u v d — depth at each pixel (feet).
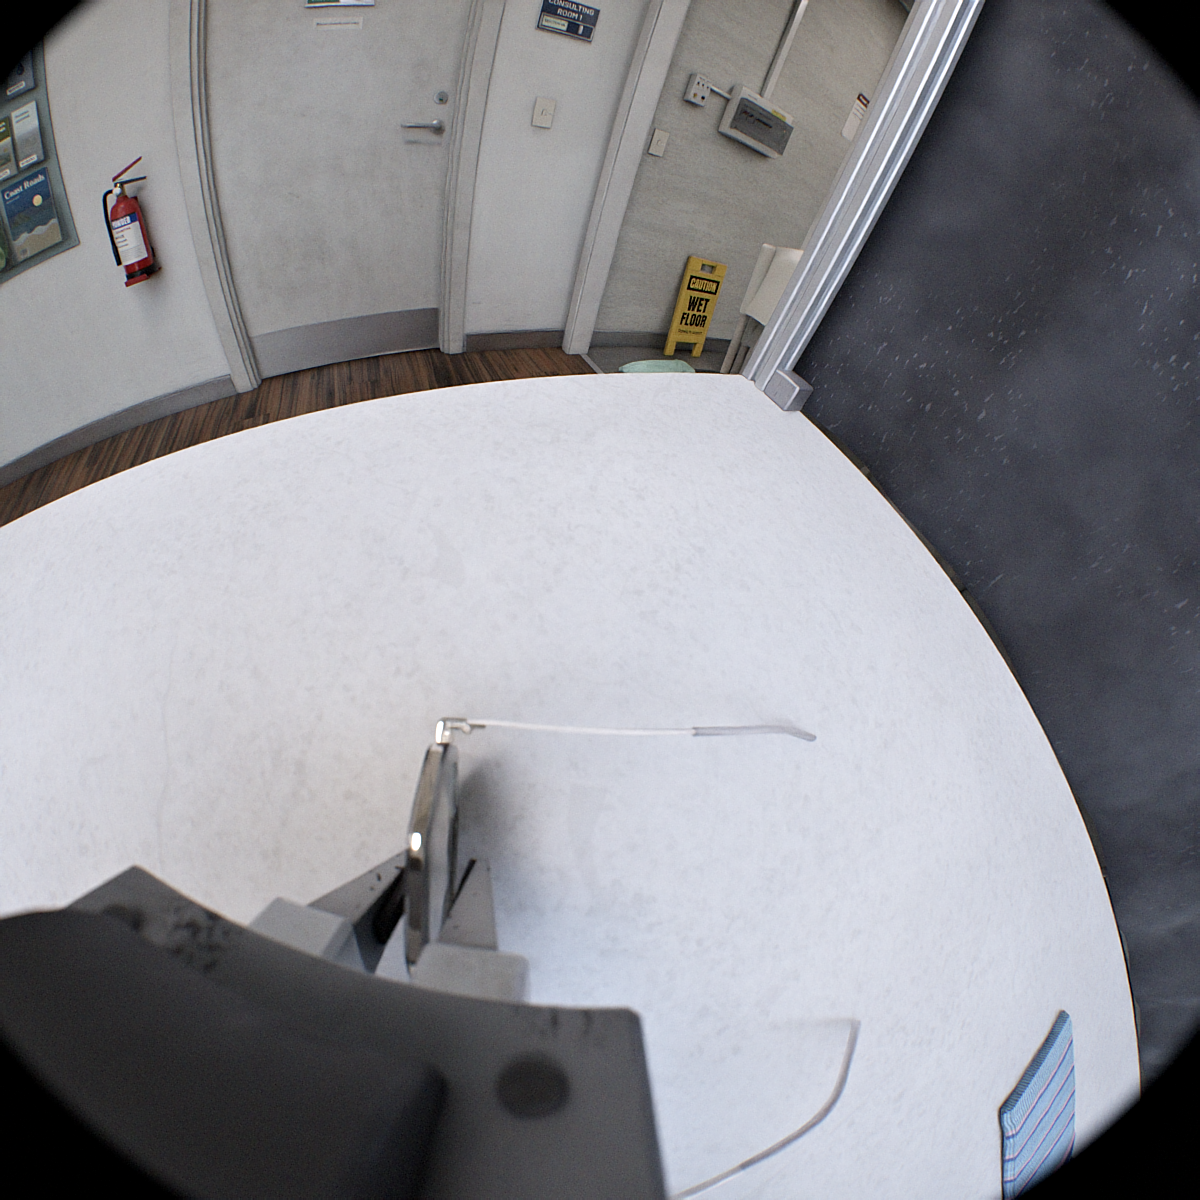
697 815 0.387
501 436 0.668
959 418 0.681
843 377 0.932
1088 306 0.325
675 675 0.484
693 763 0.422
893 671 0.569
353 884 0.179
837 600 0.630
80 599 0.300
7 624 0.218
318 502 0.505
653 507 0.648
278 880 0.246
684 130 3.548
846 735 0.481
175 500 0.436
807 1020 0.242
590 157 3.628
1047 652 0.586
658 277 5.734
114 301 2.044
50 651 0.245
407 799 0.334
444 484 0.577
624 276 5.502
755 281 2.296
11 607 0.231
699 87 2.907
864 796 0.430
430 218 3.718
